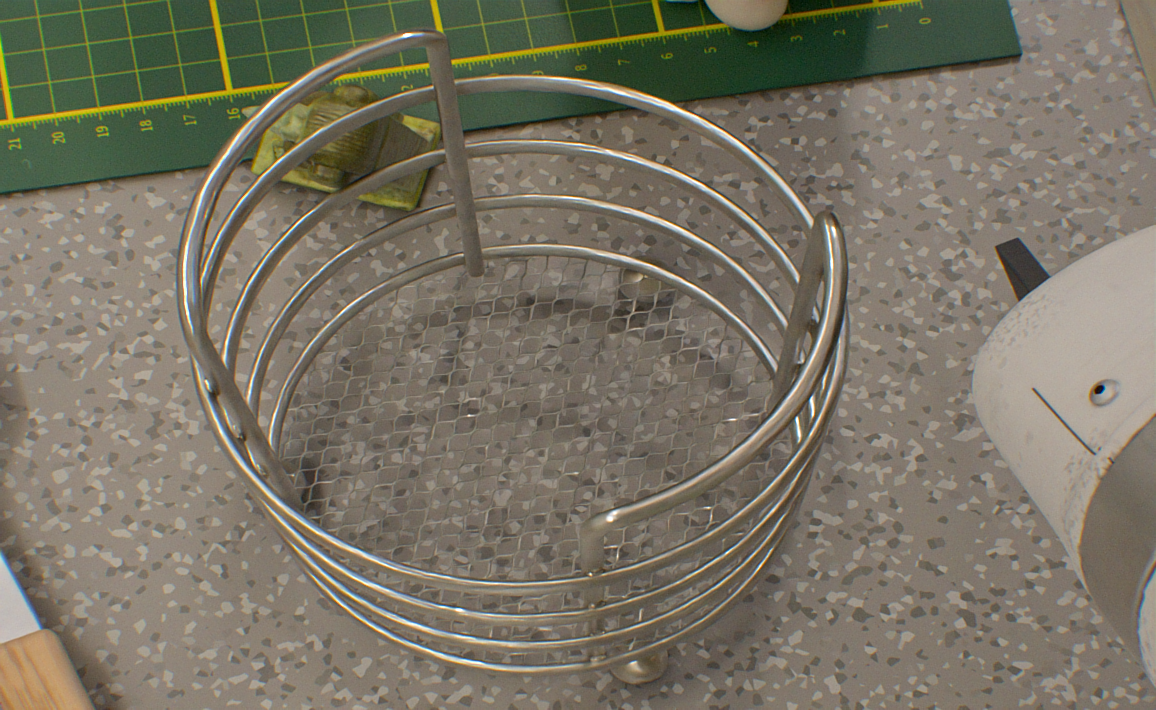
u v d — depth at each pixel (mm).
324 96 573
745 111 696
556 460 657
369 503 655
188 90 696
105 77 697
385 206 690
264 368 618
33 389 677
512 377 677
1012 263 487
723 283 684
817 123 695
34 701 633
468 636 599
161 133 693
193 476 671
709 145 694
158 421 675
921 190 690
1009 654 657
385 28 701
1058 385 448
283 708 654
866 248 686
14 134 693
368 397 676
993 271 684
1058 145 693
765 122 696
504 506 654
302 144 547
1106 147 693
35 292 684
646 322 681
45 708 633
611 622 660
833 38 699
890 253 686
